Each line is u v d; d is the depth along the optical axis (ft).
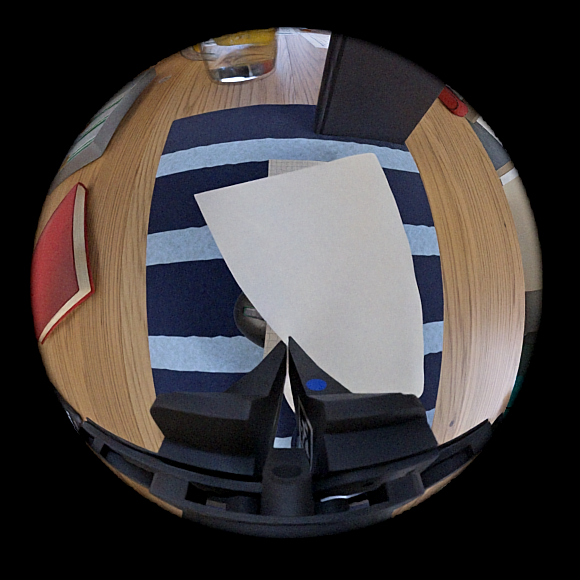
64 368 0.506
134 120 0.630
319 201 0.453
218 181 0.590
